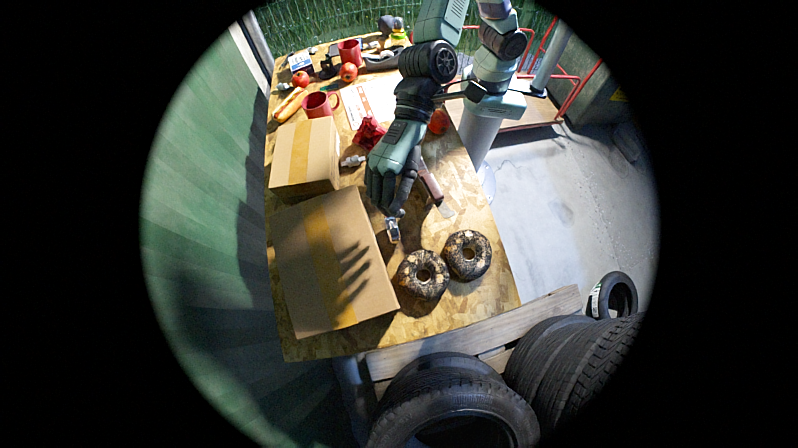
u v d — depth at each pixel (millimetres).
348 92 768
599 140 1634
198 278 442
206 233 498
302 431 597
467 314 541
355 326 539
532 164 1545
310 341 527
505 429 553
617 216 1411
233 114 720
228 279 564
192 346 349
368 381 1152
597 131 1667
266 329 668
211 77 561
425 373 818
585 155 1575
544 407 576
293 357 513
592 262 1315
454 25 305
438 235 603
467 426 934
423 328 535
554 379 607
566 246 1356
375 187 367
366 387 1141
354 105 746
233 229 644
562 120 1453
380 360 1063
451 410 578
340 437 840
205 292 451
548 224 1406
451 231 606
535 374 727
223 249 559
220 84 617
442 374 772
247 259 674
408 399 608
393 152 344
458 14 299
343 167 671
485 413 577
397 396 677
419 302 554
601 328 612
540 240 1375
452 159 672
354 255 450
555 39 519
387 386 1023
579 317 926
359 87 775
